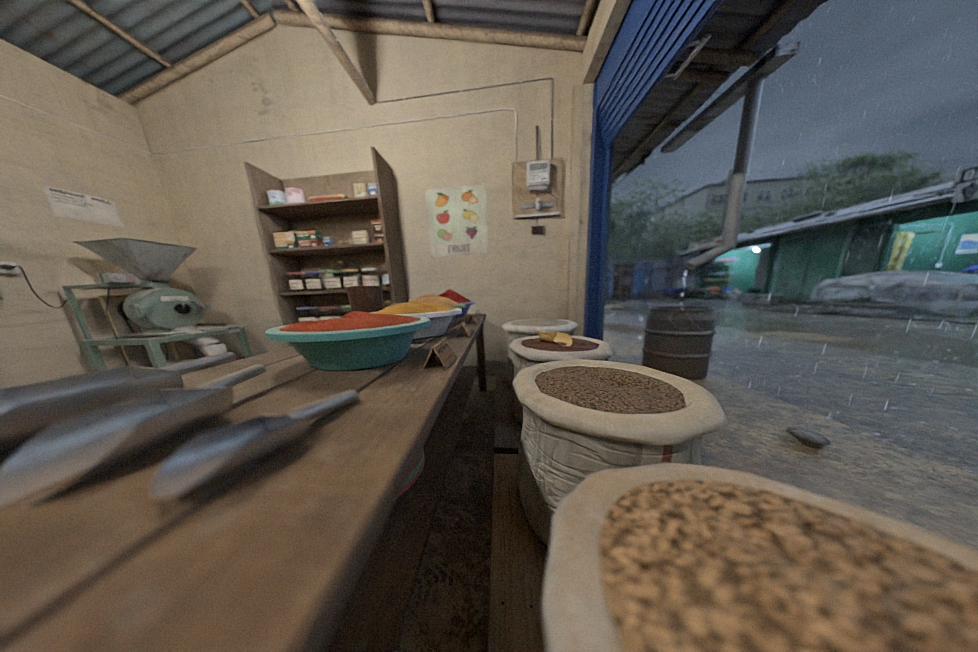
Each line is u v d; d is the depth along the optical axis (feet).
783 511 0.803
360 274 6.461
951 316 13.407
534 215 5.752
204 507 0.588
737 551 0.666
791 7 4.093
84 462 0.768
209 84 5.984
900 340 9.060
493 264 6.235
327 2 5.181
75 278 5.298
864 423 3.990
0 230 4.517
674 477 1.024
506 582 1.685
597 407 1.596
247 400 1.215
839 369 6.423
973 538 2.175
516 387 2.006
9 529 0.550
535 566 1.775
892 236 18.739
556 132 5.434
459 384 4.683
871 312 16.057
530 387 1.876
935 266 20.478
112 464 0.715
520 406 3.544
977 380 5.445
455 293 4.859
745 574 0.607
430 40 5.297
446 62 5.357
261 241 6.769
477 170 5.780
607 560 0.725
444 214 6.079
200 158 6.424
